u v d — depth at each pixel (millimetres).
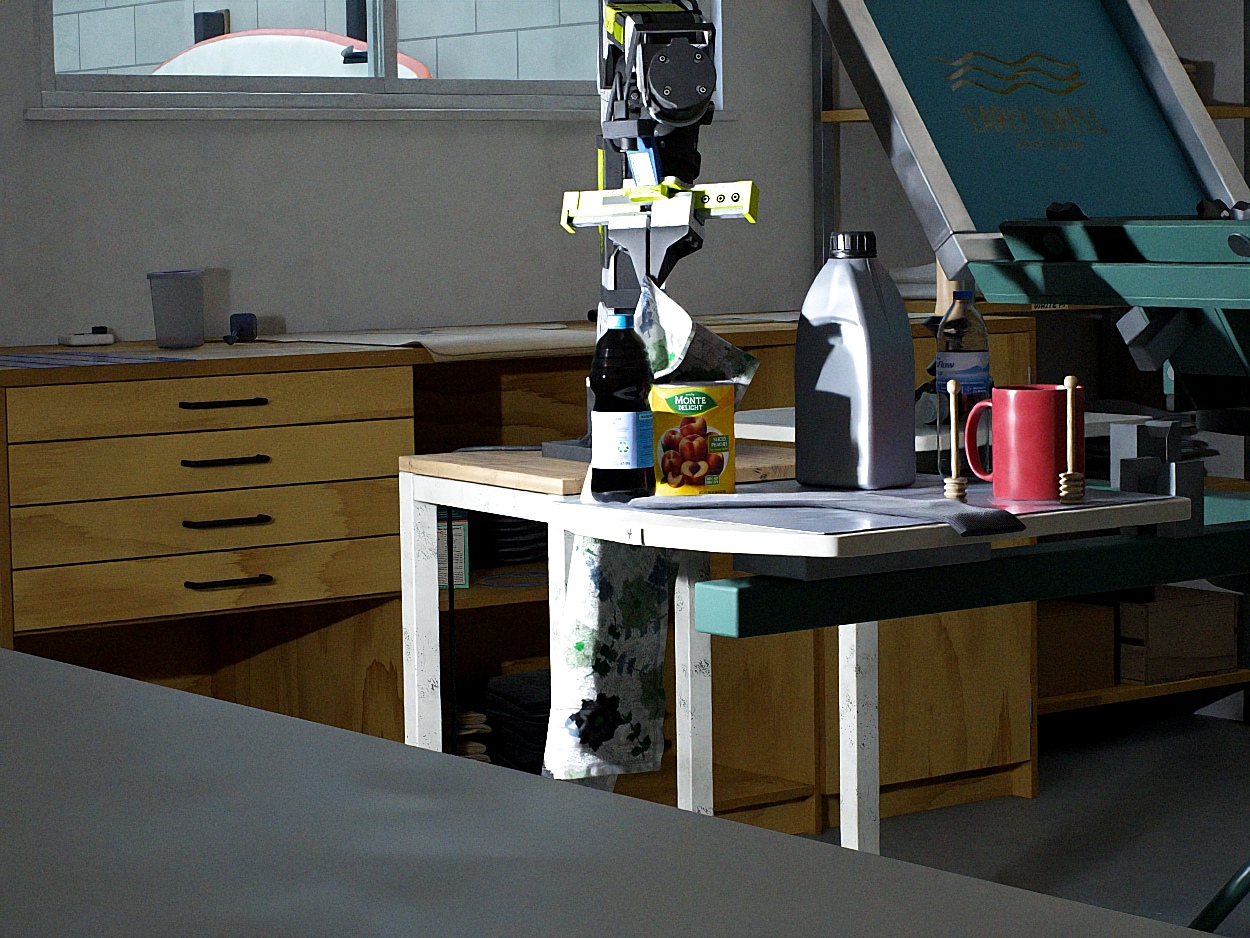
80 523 4572
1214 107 6349
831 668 5481
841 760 3195
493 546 5418
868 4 3533
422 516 3268
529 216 5886
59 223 5293
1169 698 6770
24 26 5232
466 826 1072
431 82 5832
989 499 2734
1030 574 2846
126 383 4605
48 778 1175
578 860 1014
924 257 6503
